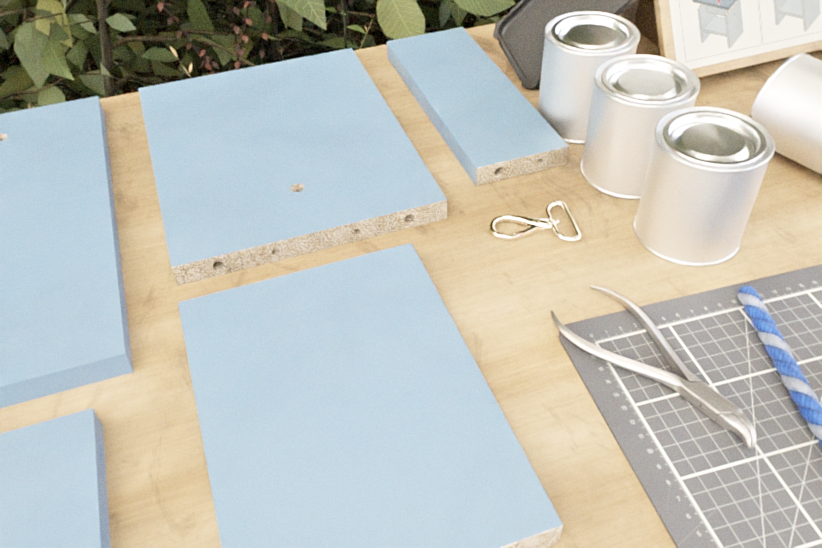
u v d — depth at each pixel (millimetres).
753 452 417
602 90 544
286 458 405
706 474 408
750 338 476
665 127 506
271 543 371
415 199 562
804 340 473
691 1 671
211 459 406
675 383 444
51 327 480
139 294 524
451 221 571
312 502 386
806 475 406
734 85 698
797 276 514
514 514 378
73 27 1329
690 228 507
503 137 617
